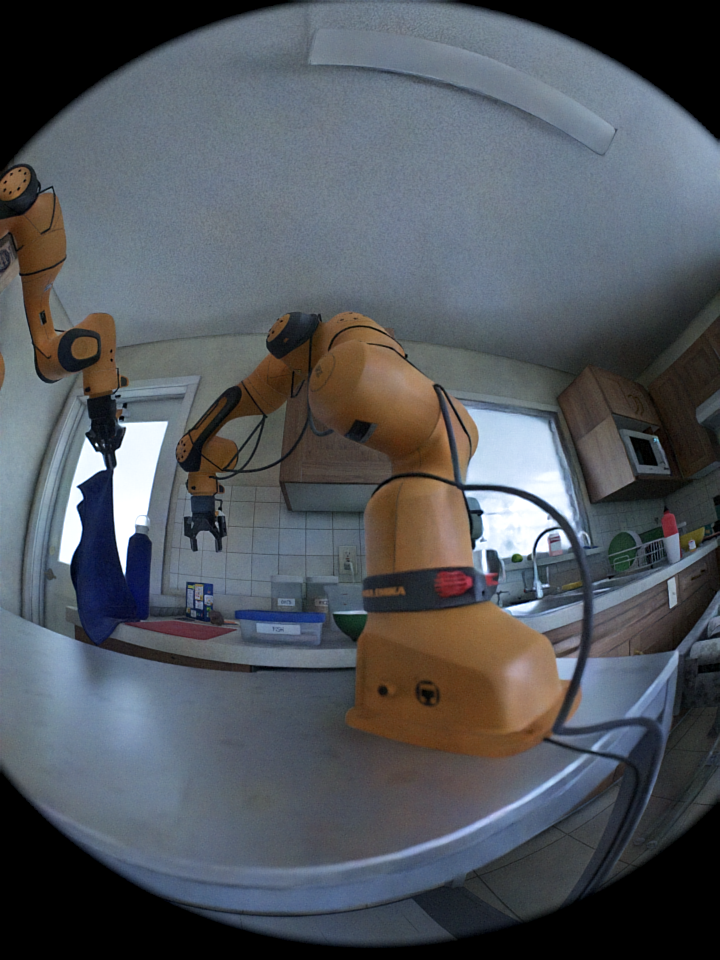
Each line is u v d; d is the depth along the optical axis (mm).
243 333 1588
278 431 1365
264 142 598
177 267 1072
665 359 1550
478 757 120
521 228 999
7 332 548
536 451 1595
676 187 383
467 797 80
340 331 441
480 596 235
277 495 1237
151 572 991
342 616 590
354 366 278
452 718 164
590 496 1503
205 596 822
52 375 340
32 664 106
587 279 1193
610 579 1092
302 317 515
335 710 232
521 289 1353
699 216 437
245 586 1065
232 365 1480
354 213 989
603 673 191
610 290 1216
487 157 682
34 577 794
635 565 1053
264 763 118
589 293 1281
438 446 345
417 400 315
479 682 163
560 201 801
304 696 271
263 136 569
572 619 588
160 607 725
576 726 108
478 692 161
